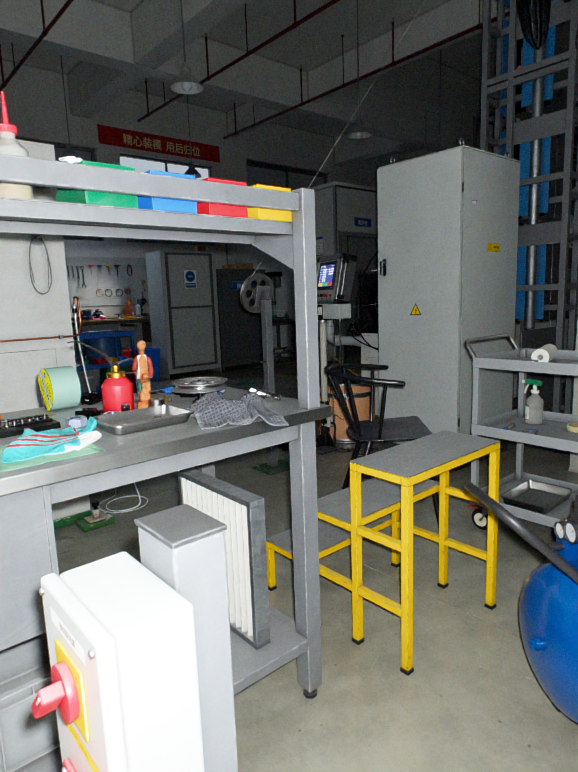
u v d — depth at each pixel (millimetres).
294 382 6950
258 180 11262
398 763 1260
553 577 1268
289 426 1266
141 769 470
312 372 1304
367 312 4423
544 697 1448
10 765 1049
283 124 11292
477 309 3225
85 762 503
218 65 7606
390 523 2155
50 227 1116
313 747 1314
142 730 467
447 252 3108
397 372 3500
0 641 918
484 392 3378
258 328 8590
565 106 3722
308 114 8943
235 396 1522
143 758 470
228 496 1397
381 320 3543
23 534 925
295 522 1399
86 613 475
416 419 2710
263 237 1433
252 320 8496
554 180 3726
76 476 945
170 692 482
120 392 1332
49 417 1325
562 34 3589
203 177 10389
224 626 560
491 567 1833
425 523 2566
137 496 3051
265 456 3744
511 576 2064
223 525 545
